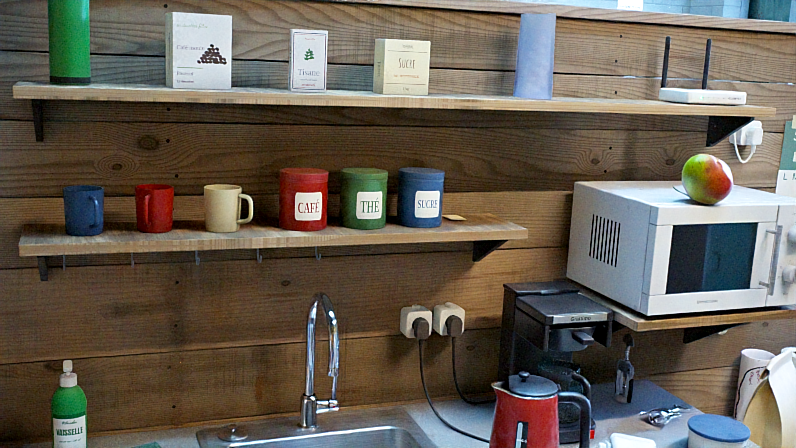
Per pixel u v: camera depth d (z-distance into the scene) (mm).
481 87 2137
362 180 1909
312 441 2029
